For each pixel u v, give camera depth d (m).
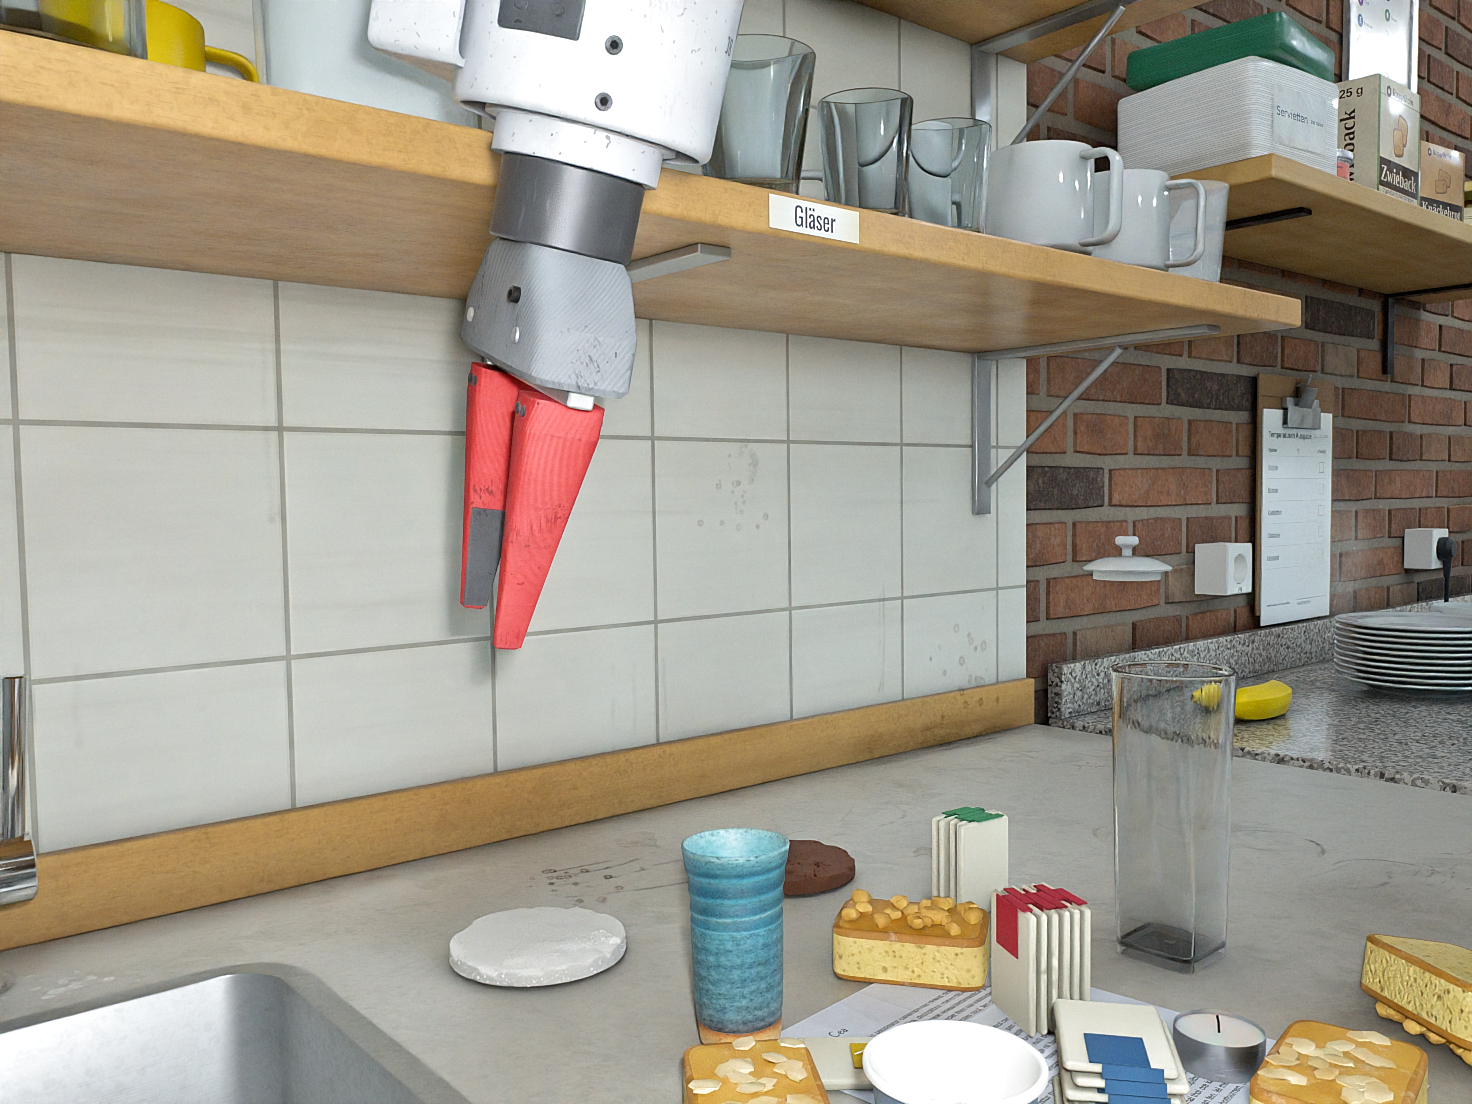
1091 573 1.391
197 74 0.458
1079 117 1.338
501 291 0.445
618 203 0.433
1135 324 1.022
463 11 0.404
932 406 1.185
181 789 0.742
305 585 0.788
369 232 0.632
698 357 0.993
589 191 0.425
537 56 0.394
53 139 0.464
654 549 0.970
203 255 0.685
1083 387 1.133
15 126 0.447
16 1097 0.565
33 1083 0.569
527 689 0.899
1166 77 1.281
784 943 0.670
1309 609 1.723
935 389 1.187
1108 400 1.398
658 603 0.975
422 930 0.697
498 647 0.464
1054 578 1.341
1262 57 1.221
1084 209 0.888
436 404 0.843
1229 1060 0.503
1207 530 1.552
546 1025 0.570
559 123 0.414
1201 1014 0.538
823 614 1.097
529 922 0.678
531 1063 0.532
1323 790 0.992
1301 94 1.244
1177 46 1.267
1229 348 1.571
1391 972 0.551
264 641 0.772
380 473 0.818
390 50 0.415
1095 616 1.399
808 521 1.081
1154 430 1.461
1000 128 1.238
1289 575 1.679
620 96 0.398
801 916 0.712
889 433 1.146
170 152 0.483
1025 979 0.548
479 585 0.504
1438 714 1.316
